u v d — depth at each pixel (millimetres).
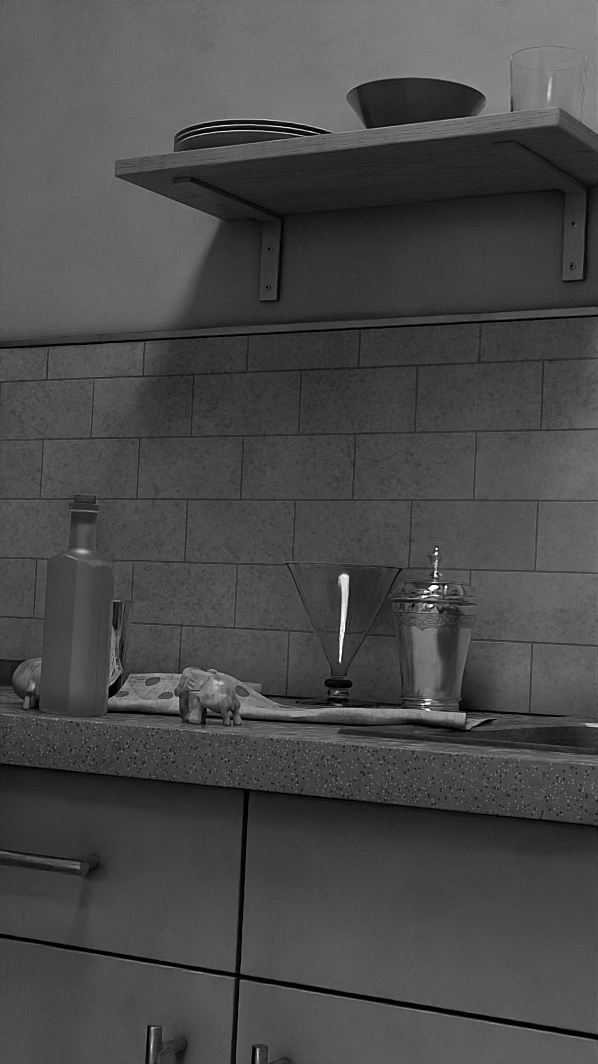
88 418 2179
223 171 1870
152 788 1391
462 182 1869
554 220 1883
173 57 2161
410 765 1231
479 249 1927
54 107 2253
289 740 1283
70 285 2218
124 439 2148
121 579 2136
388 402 1963
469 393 1913
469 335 1918
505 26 1930
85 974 1411
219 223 2107
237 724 1417
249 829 1342
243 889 1348
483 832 1242
